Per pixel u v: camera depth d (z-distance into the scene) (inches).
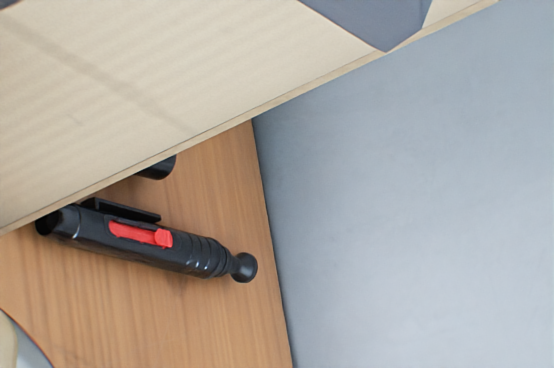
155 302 18.01
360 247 20.66
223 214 20.08
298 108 21.97
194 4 11.10
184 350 18.16
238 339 19.28
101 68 11.93
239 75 12.61
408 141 20.52
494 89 19.79
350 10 2.33
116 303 17.35
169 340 17.97
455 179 19.88
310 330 20.90
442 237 19.80
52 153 13.59
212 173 20.22
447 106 20.23
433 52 20.58
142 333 17.56
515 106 19.51
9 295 15.81
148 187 18.78
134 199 18.43
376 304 20.26
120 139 13.56
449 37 20.46
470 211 19.61
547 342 18.44
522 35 19.69
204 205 19.75
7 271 15.92
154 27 11.37
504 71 19.75
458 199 19.77
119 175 14.47
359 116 21.18
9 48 11.26
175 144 13.96
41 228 16.54
